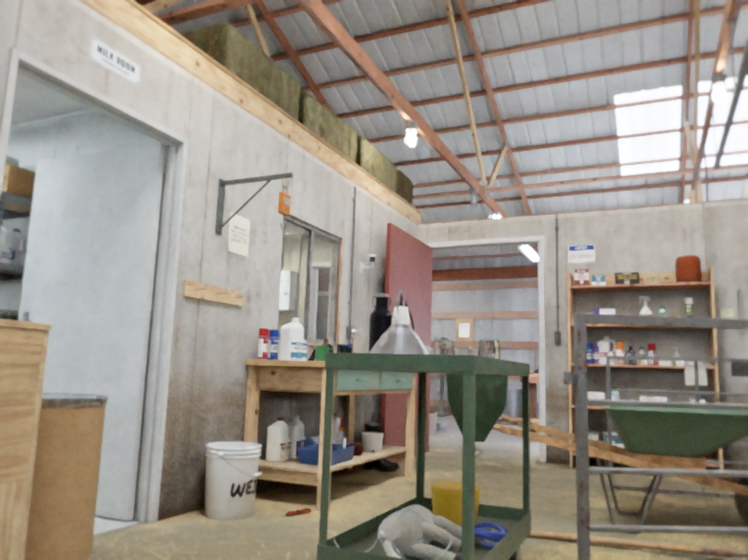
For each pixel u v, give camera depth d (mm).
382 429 5298
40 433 2279
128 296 3293
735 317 5332
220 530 2978
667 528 1524
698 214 5576
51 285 3530
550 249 6086
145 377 3213
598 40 7425
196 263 3436
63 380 3383
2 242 3701
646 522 3444
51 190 3650
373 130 9620
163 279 3256
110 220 3428
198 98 3496
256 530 2999
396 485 4342
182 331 3316
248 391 3790
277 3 7705
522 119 8792
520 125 8977
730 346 5315
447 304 12906
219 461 3225
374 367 1912
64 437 2320
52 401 2302
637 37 7293
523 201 10377
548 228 6126
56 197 3625
